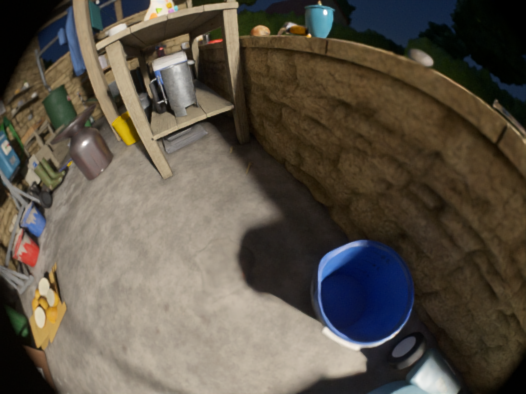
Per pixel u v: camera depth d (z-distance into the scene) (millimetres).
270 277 555
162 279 530
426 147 262
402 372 293
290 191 784
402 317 275
